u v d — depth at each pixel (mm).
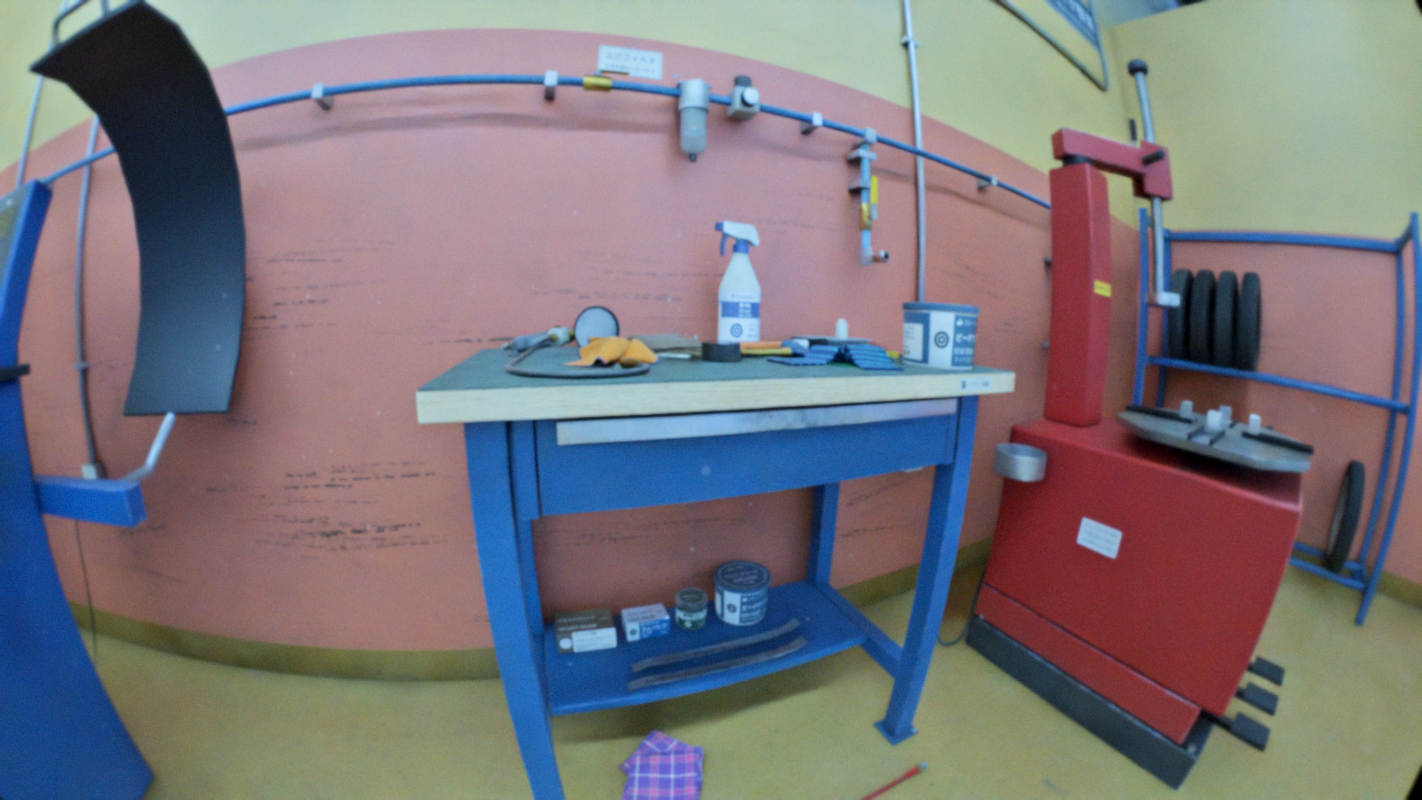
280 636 803
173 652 652
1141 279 1571
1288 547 357
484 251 897
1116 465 765
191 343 588
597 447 540
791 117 1019
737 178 1060
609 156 955
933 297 1318
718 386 526
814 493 1211
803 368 646
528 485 518
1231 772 377
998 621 1056
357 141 756
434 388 425
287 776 533
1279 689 469
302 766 576
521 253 925
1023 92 1395
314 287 772
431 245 856
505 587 523
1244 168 1136
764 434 612
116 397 558
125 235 520
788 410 580
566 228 949
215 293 616
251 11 563
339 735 701
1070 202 967
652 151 984
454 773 709
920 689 845
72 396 471
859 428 665
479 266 898
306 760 596
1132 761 573
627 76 936
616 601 1108
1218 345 1231
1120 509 747
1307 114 671
